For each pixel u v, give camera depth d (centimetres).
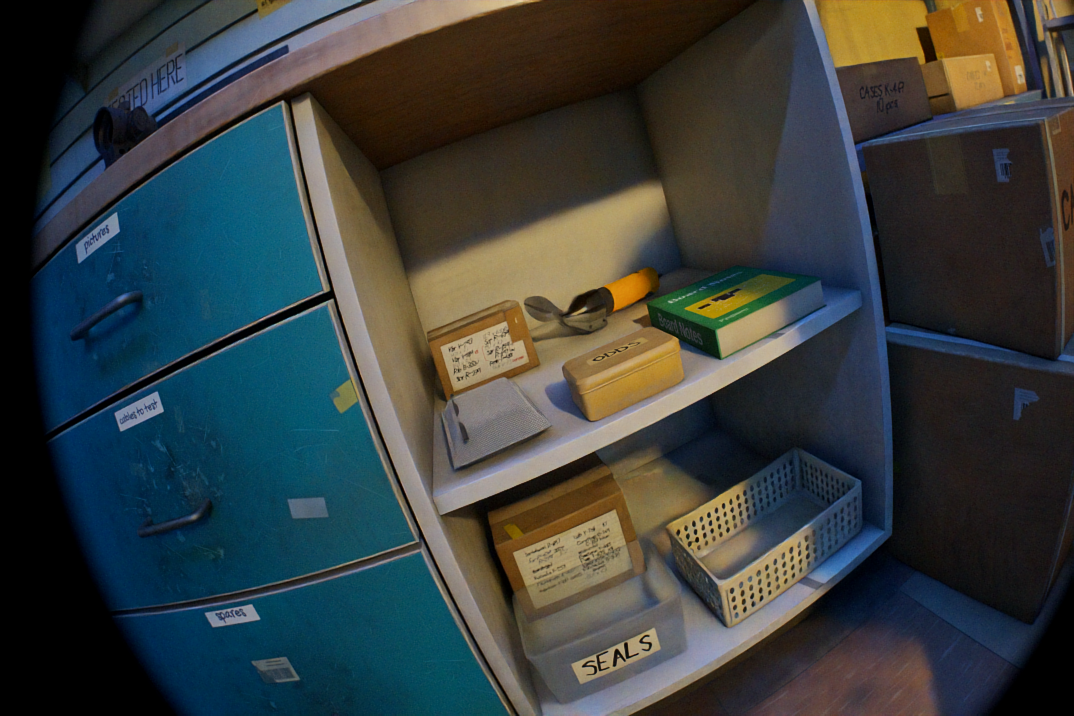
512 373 71.3
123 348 30.7
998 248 40.1
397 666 39.5
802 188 60.7
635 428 48.2
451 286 91.7
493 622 48.2
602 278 99.2
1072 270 33.6
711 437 104.9
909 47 122.7
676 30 62.4
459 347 68.8
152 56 69.0
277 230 35.0
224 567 34.4
